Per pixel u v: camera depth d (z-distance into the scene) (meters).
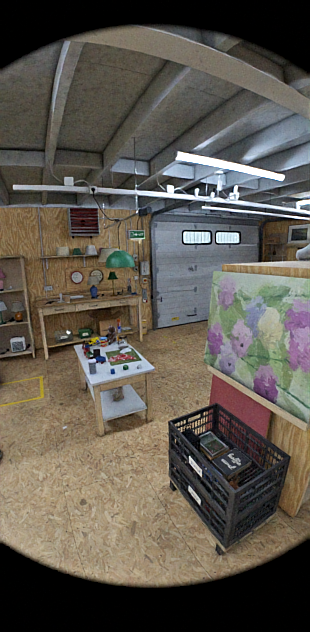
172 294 5.269
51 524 1.314
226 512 1.089
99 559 1.112
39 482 1.632
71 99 1.507
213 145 2.371
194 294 5.524
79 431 2.205
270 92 1.158
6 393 2.843
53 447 1.995
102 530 1.298
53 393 2.860
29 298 4.095
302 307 1.132
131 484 1.638
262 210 5.461
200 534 1.257
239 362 1.511
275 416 1.379
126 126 1.813
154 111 1.424
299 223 5.325
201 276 5.520
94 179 2.883
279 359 1.250
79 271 4.372
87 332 4.212
